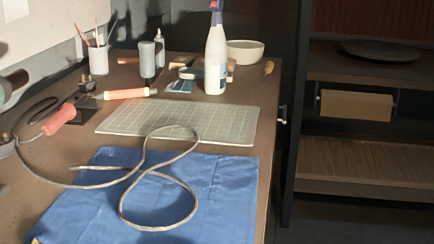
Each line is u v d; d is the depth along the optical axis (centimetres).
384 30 228.3
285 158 277.6
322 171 218.7
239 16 256.5
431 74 179.1
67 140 91.7
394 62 194.0
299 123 185.9
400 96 258.8
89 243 60.0
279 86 130.2
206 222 65.5
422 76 175.4
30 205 68.3
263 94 122.2
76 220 65.0
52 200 70.0
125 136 94.2
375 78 172.0
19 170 78.9
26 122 100.4
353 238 201.1
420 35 226.0
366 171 219.7
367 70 180.3
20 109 108.3
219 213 67.8
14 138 88.4
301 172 215.5
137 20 204.0
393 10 222.5
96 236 61.6
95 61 132.7
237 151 88.6
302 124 277.5
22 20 106.1
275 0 249.1
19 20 104.8
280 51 260.9
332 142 250.9
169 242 60.8
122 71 141.4
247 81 133.3
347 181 210.7
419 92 255.6
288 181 198.1
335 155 234.9
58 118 92.7
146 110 108.1
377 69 182.6
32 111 107.1
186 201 70.8
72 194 71.8
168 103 113.0
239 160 84.6
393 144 248.7
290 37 256.4
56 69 133.3
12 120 101.4
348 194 202.3
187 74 133.4
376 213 220.4
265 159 85.5
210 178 77.9
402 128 266.7
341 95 174.9
